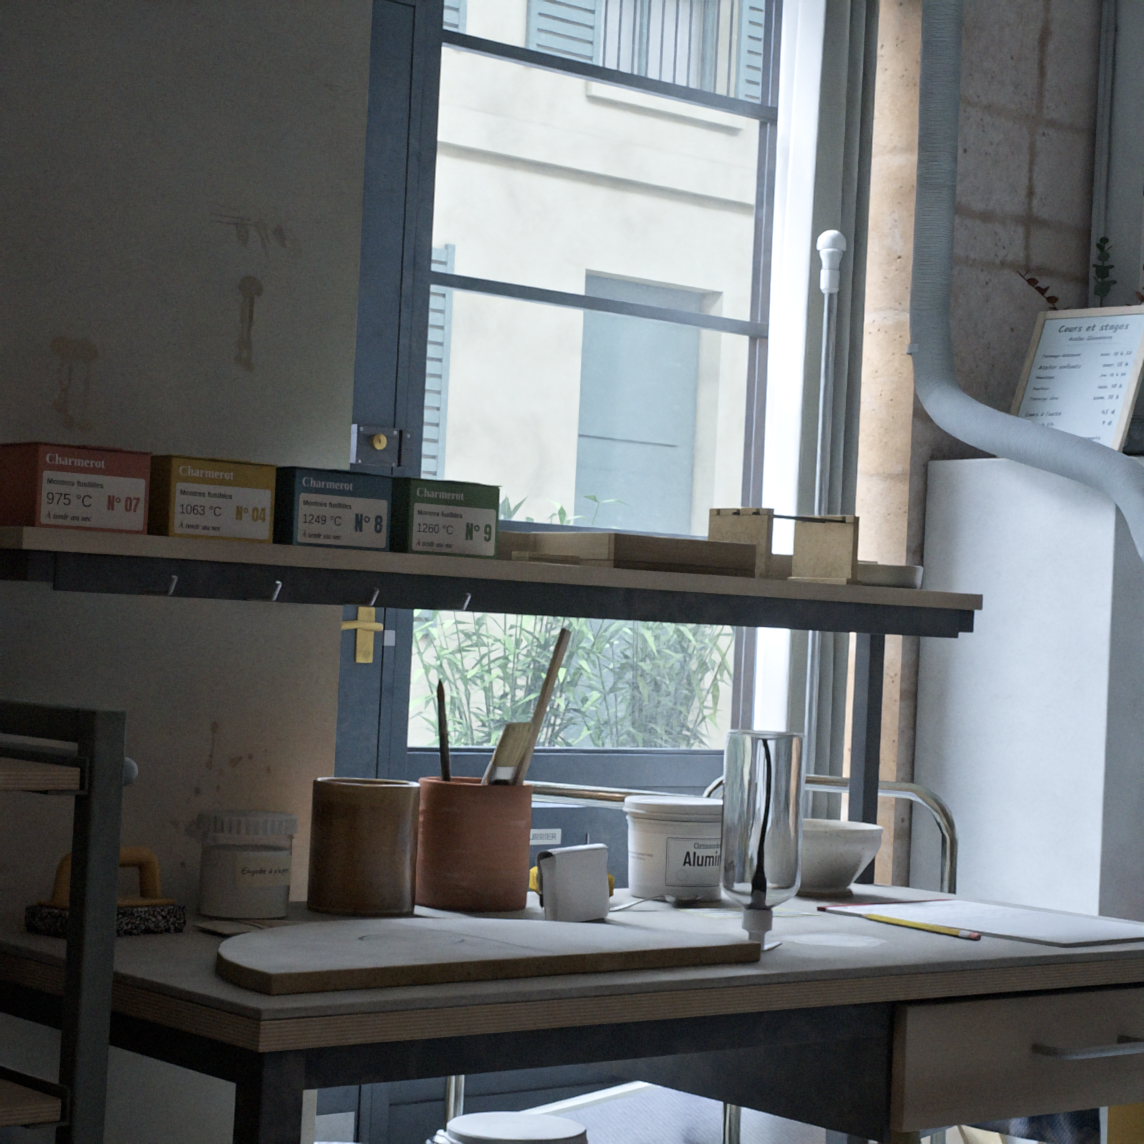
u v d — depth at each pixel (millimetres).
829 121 5377
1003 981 2223
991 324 5657
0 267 2233
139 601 2326
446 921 2153
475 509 2374
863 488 5592
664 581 2470
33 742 2259
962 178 5588
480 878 2381
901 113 5565
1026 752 5266
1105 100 5832
